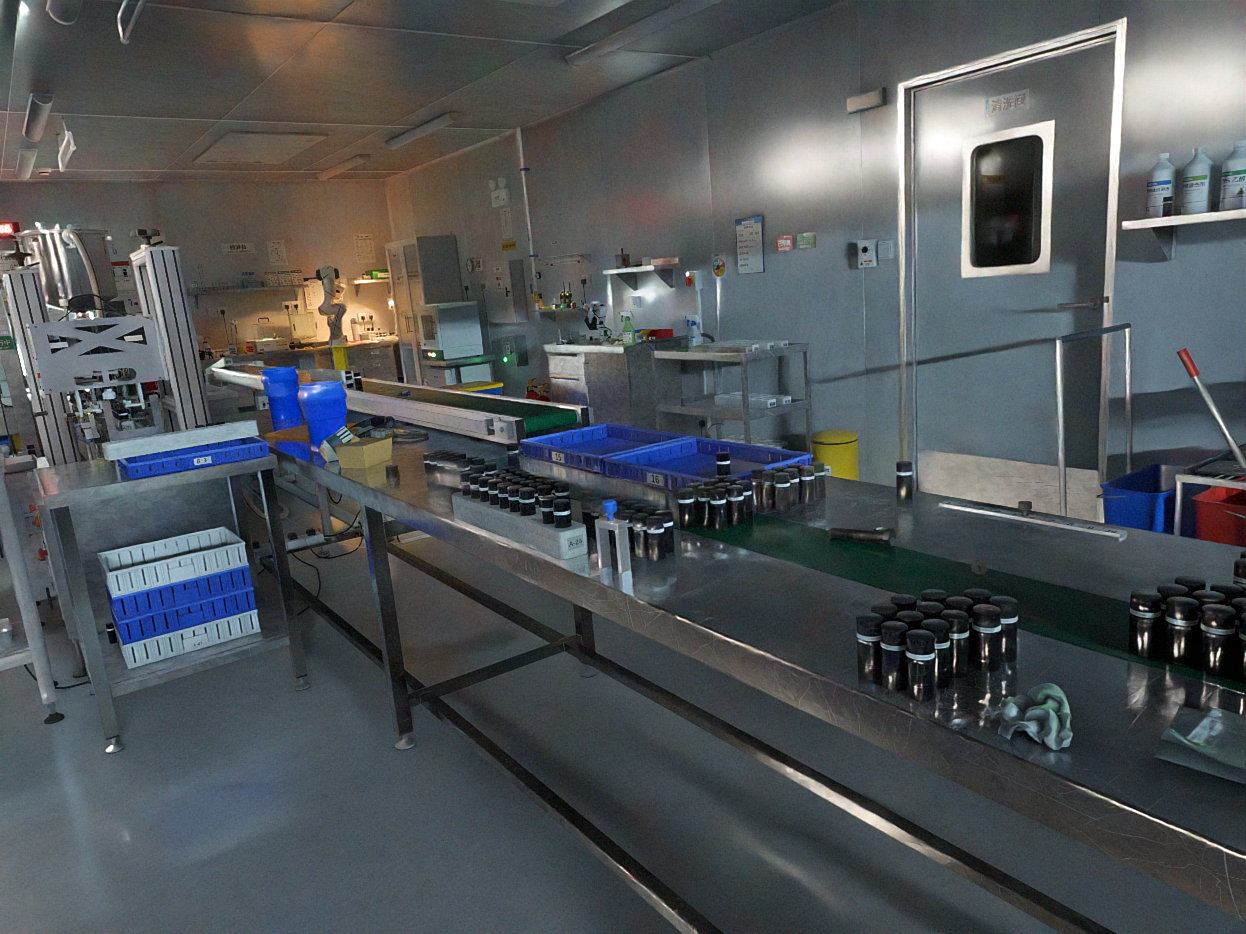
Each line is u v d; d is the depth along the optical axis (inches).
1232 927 65.57
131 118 219.86
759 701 103.99
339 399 111.13
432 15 156.92
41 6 138.64
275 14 149.99
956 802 82.22
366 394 141.04
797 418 202.31
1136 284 138.06
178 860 83.89
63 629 149.64
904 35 162.15
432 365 323.01
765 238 199.64
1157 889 69.72
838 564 54.05
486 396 125.99
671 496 73.89
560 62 197.70
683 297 227.02
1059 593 46.87
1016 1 144.83
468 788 91.22
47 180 302.98
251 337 346.80
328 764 98.44
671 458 87.65
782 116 188.95
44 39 154.67
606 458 82.67
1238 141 119.65
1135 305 138.75
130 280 320.70
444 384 309.18
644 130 226.93
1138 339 139.35
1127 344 137.54
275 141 260.53
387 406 133.95
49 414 150.00
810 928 68.35
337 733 105.25
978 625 38.73
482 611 140.56
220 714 113.00
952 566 52.10
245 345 345.91
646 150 227.80
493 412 109.08
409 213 356.54
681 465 84.32
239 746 104.34
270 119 233.12
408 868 79.51
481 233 309.91
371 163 322.40
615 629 128.77
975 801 82.16
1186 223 123.29
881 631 37.88
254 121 233.74
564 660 119.76
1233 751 30.63
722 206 209.00
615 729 100.40
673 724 100.40
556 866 77.95
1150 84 131.47
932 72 159.02
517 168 281.66
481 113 247.23
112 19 146.75
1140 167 134.54
